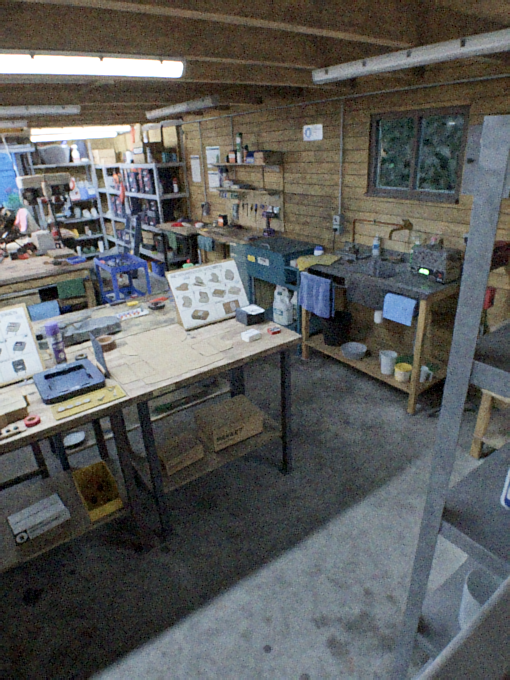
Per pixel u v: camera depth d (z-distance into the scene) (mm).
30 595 1835
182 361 1925
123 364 1932
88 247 8102
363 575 1865
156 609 1763
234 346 2051
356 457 2585
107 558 2004
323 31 1529
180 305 2244
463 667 98
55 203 7112
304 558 1962
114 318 2296
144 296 2776
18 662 1574
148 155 5515
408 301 2732
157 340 2151
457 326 573
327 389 3319
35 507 1878
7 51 1456
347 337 3592
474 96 2512
